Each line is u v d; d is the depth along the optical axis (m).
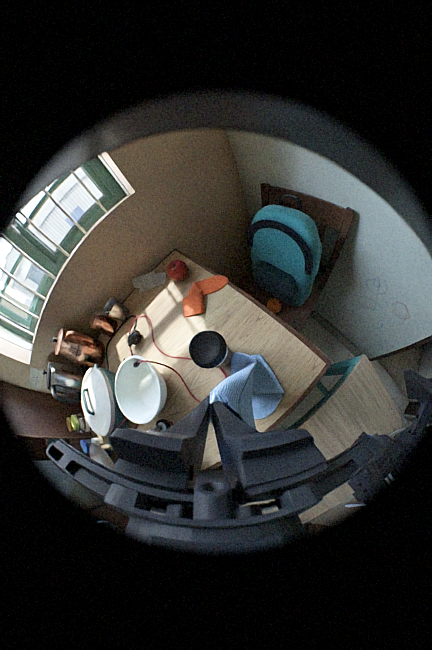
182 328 0.388
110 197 0.322
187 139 0.215
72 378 0.350
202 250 0.670
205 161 0.330
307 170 0.243
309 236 0.302
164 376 0.350
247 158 0.337
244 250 0.879
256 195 0.519
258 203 0.560
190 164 0.315
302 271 0.420
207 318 0.377
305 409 0.769
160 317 0.426
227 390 0.116
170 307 0.429
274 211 0.329
